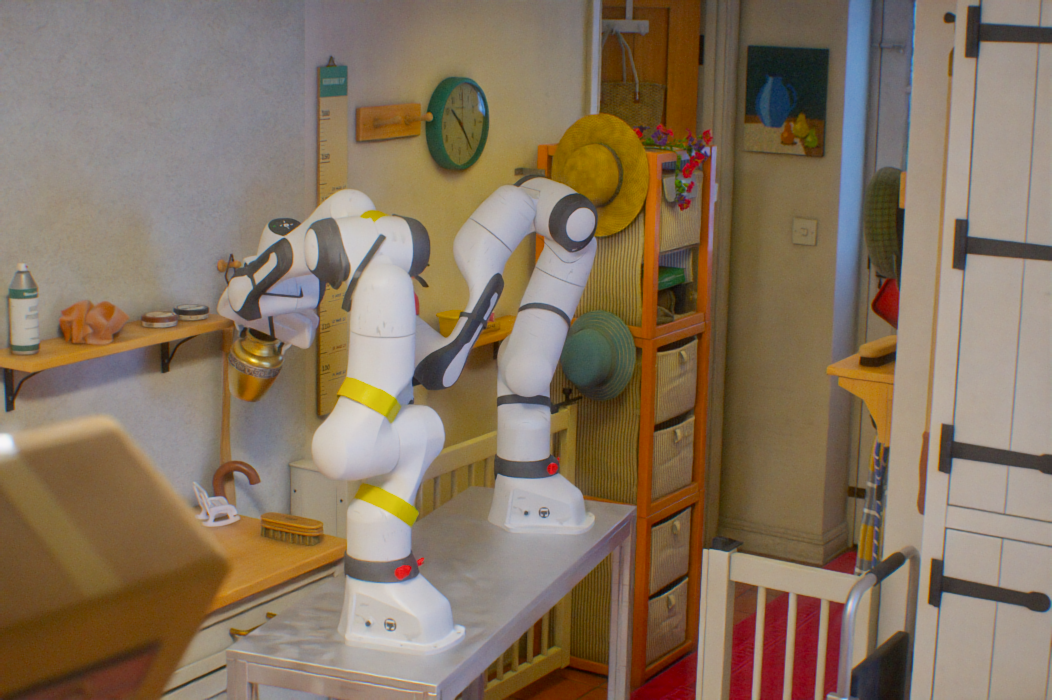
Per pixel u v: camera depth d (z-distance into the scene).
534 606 3.288
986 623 3.113
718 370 6.138
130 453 0.972
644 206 4.796
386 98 4.355
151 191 3.705
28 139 3.399
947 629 3.155
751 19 5.928
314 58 4.101
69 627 0.863
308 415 4.251
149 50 3.646
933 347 3.195
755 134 5.970
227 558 0.948
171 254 3.780
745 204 6.052
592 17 5.115
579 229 3.496
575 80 5.107
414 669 2.924
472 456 4.486
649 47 5.867
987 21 2.940
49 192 3.463
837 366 3.515
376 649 3.009
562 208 3.487
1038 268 2.962
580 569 3.530
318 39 4.105
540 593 3.306
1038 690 3.079
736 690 4.978
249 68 3.915
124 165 3.628
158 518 0.943
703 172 4.992
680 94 5.927
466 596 3.279
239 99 3.901
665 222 4.805
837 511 6.198
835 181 5.860
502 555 3.518
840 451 6.149
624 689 3.914
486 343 4.637
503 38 4.762
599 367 4.758
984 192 2.992
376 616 3.026
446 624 3.046
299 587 3.624
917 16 3.279
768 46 5.894
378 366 2.950
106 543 0.910
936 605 3.147
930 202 3.325
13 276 3.411
